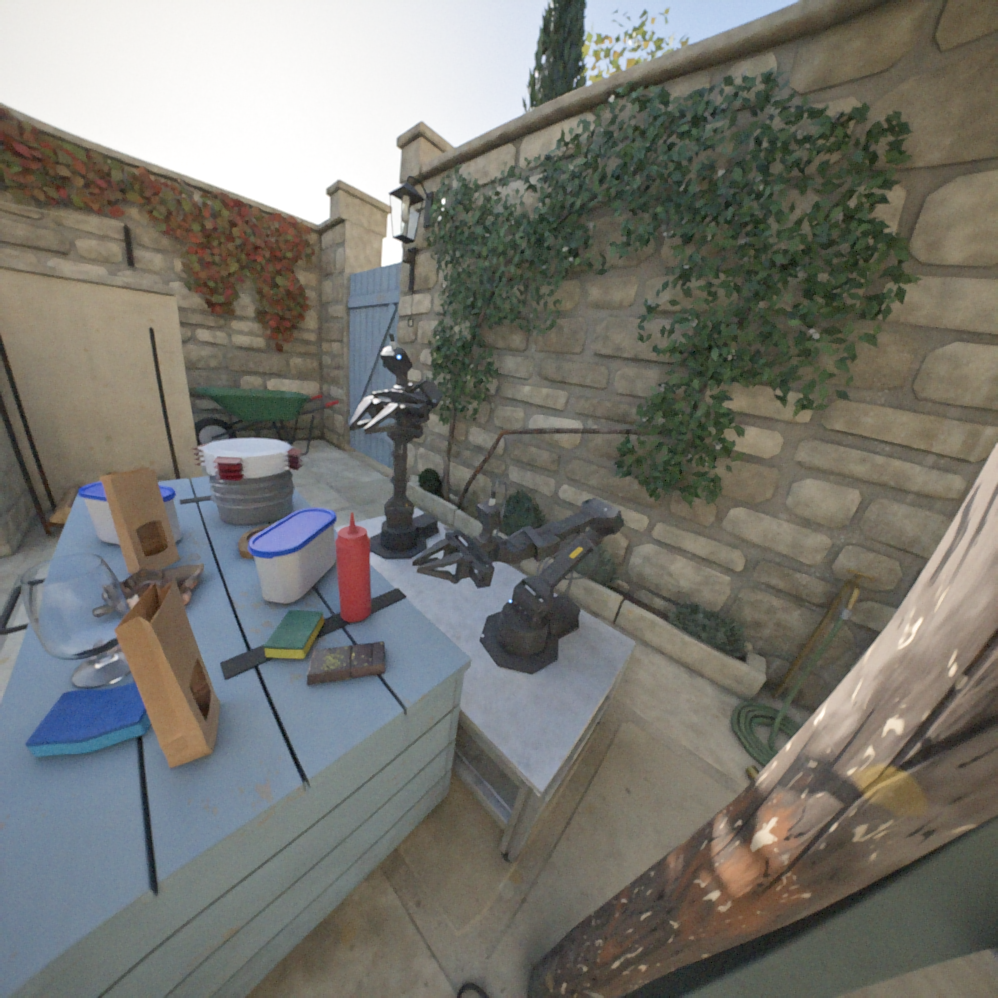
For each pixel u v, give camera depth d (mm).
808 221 843
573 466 1540
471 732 589
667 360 1188
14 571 1026
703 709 1021
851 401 866
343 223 2618
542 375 1564
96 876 205
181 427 1764
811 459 954
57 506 1300
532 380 1625
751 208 861
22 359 1208
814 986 187
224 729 335
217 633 454
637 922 280
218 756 308
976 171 618
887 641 136
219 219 2283
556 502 1660
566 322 1430
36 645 363
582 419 1481
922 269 717
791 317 861
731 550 1153
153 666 258
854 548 913
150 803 256
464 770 651
